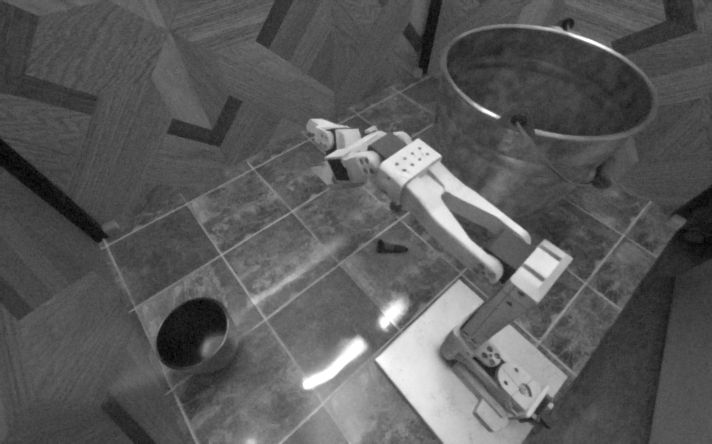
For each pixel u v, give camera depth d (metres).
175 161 0.570
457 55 0.468
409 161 0.277
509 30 0.473
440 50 0.809
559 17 0.580
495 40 0.481
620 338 1.203
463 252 0.253
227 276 0.518
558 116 0.517
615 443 1.012
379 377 0.434
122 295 0.497
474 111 0.357
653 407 1.071
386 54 0.754
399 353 0.436
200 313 0.426
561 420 1.046
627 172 0.627
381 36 0.707
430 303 0.496
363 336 0.465
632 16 0.506
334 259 0.539
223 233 0.566
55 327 0.295
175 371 0.435
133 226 0.572
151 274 0.518
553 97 0.511
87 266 0.449
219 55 0.504
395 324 0.476
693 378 0.990
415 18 0.742
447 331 0.455
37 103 0.397
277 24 0.535
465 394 0.408
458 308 0.474
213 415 0.406
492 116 0.341
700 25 0.456
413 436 0.396
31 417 0.211
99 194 0.518
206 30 0.470
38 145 0.424
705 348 1.012
